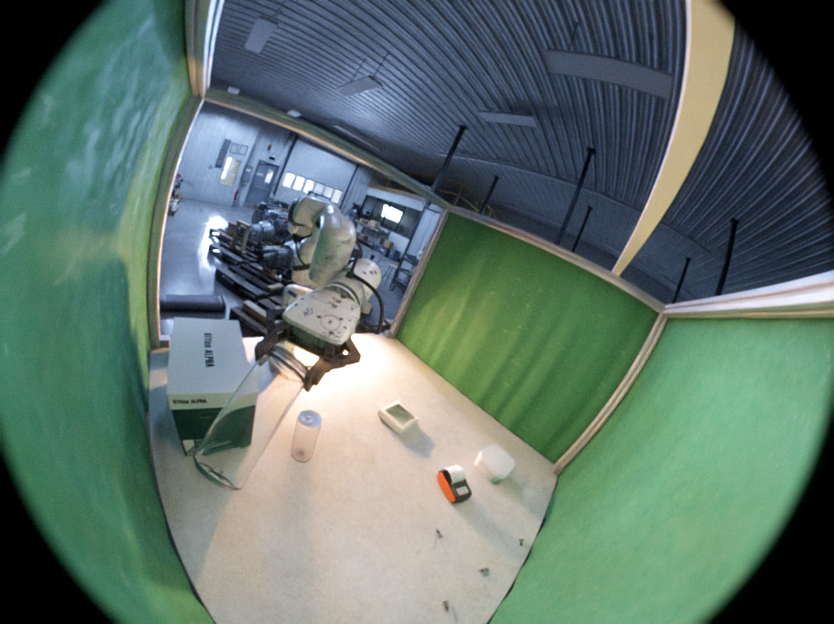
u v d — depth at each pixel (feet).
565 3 2.641
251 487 1.409
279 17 6.132
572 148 12.106
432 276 4.854
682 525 0.341
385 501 1.859
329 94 17.400
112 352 0.682
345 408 2.852
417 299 5.066
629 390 2.451
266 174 27.874
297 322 1.042
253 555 0.895
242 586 0.623
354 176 37.146
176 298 5.779
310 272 1.588
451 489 2.102
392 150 31.644
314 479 1.791
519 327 3.727
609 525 0.919
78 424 0.223
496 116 12.191
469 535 1.701
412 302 5.132
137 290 1.254
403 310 5.095
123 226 0.745
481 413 3.902
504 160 20.011
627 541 0.618
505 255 3.929
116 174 0.457
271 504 1.367
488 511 2.039
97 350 0.489
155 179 1.195
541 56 6.061
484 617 0.831
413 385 3.955
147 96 0.397
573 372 3.150
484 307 4.143
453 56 8.570
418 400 3.623
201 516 0.926
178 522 0.754
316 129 2.234
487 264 4.116
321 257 1.488
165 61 0.343
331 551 1.211
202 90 1.045
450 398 4.005
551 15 3.531
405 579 1.146
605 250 27.788
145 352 1.610
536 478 2.713
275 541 1.091
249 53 9.853
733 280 8.271
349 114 21.952
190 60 0.553
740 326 0.621
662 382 1.602
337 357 1.025
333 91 16.713
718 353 0.825
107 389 0.543
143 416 1.151
